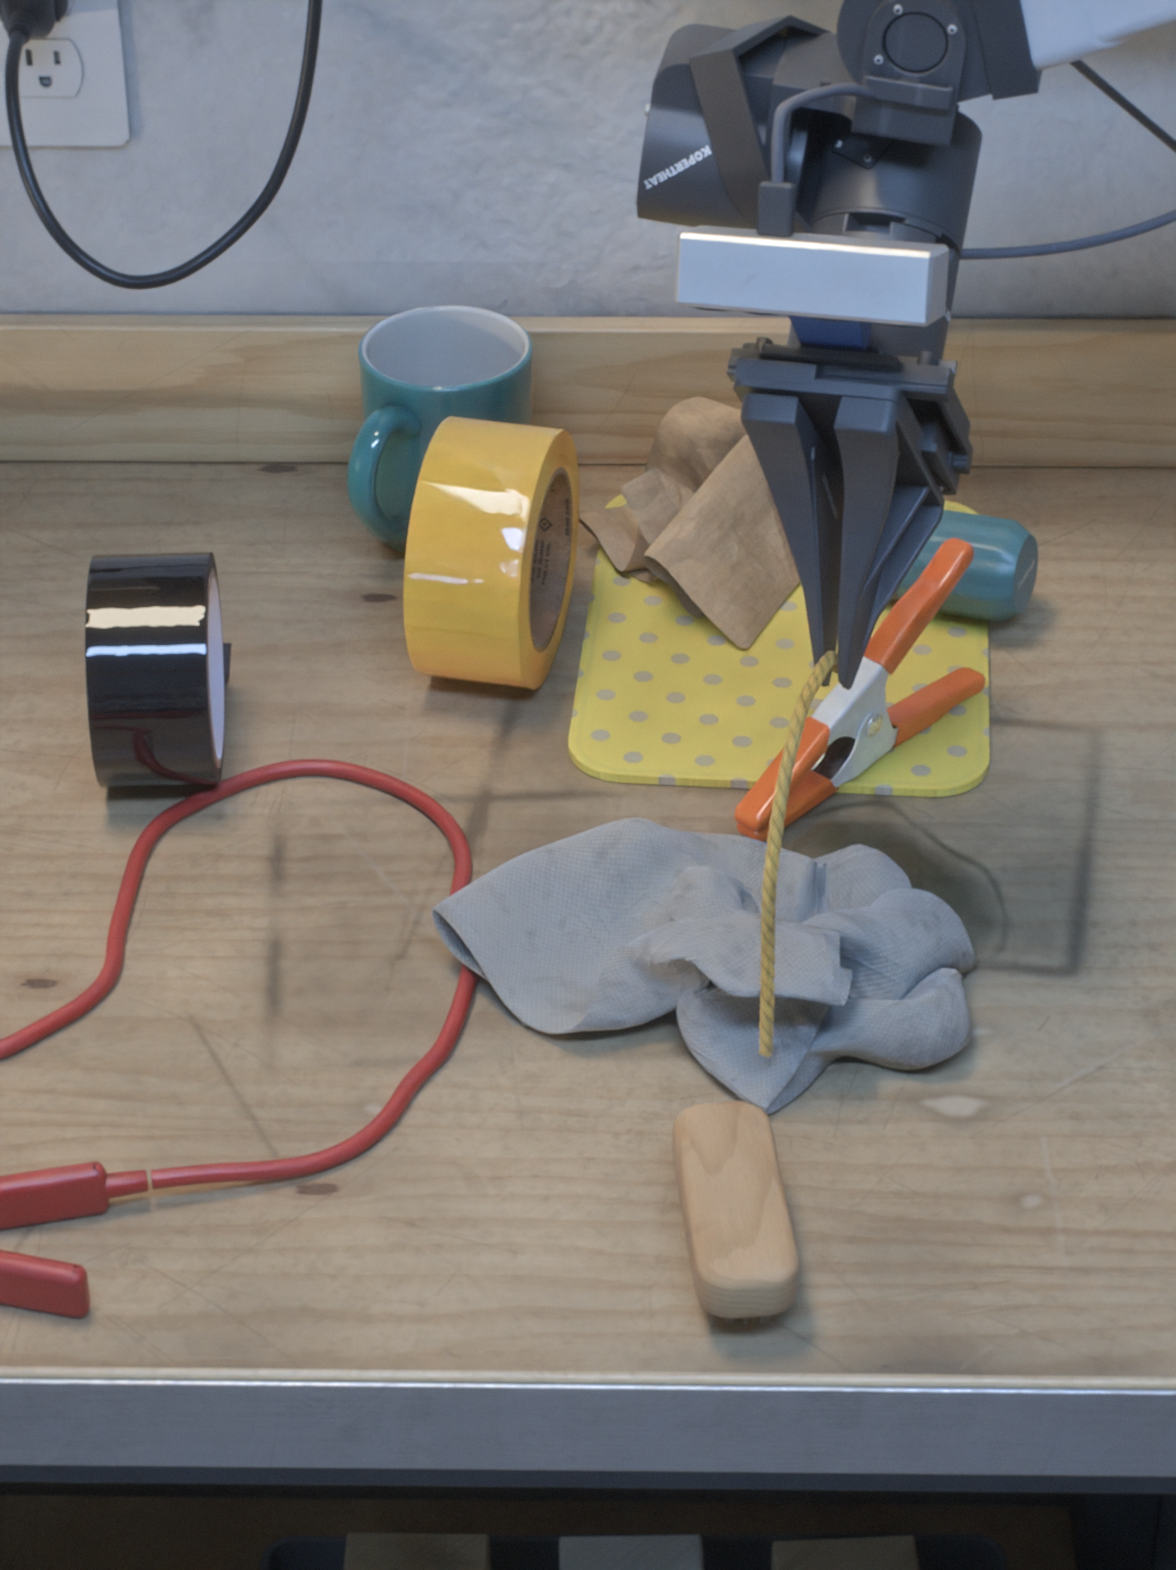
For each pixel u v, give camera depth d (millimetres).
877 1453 1227
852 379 1235
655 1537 1836
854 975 1354
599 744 1507
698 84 1264
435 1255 1261
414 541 1481
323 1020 1367
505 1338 1227
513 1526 2098
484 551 1476
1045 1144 1307
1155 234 1647
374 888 1434
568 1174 1295
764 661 1558
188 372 1676
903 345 1257
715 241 1193
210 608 1503
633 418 1687
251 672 1561
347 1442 1229
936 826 1467
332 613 1599
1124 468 1699
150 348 1669
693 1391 1211
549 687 1550
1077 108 1610
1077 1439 1221
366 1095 1331
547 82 1607
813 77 1262
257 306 1678
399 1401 1216
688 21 1588
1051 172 1630
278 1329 1231
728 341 1661
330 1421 1223
